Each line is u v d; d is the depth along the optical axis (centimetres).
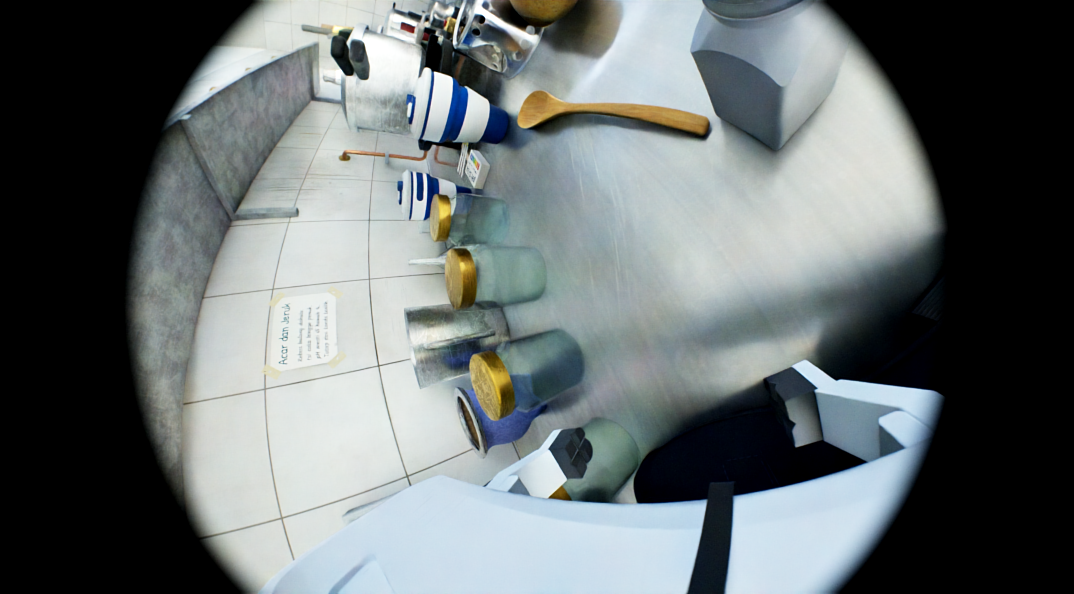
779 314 8.4
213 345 18.0
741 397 10.1
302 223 36.0
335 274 36.1
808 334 7.3
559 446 8.0
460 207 36.8
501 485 6.6
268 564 10.1
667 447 13.3
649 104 11.7
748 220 9.0
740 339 10.1
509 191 27.3
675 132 11.0
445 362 25.6
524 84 21.6
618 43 11.7
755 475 5.9
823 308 6.6
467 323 28.3
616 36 11.6
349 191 47.0
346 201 45.1
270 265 28.7
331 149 50.2
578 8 13.1
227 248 24.0
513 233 27.8
